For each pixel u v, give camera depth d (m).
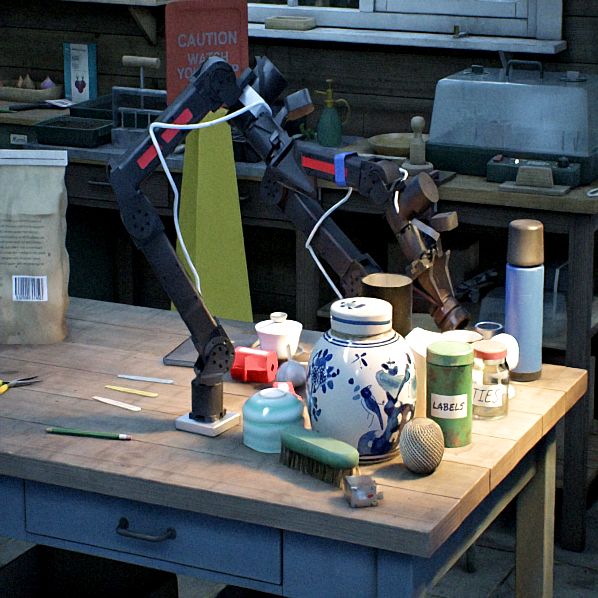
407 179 3.569
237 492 2.927
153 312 3.963
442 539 2.827
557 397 3.389
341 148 5.469
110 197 5.469
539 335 3.471
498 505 3.314
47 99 6.022
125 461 3.068
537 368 3.481
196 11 4.854
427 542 2.770
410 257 3.574
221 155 4.903
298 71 5.734
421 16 5.503
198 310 3.165
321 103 5.718
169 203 5.385
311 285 5.204
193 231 4.910
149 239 3.123
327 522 2.846
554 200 4.787
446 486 2.948
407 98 5.579
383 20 5.563
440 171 5.051
